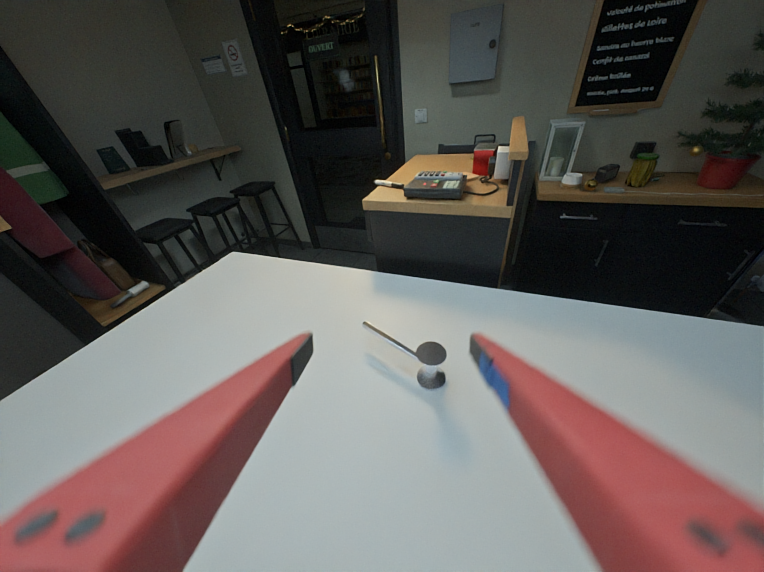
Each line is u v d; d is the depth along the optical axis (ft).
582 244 5.067
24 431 1.961
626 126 4.838
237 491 1.529
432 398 1.861
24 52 4.721
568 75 4.722
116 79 5.856
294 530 1.368
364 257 8.680
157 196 6.873
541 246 5.365
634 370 1.882
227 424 0.222
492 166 2.886
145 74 6.301
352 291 2.930
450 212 2.655
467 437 1.639
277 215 9.280
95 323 4.644
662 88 4.376
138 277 5.971
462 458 1.552
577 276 5.460
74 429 1.935
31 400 2.177
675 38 4.053
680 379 1.799
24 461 1.784
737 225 4.107
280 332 2.528
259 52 6.305
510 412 0.296
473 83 5.259
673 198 4.129
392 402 1.866
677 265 4.708
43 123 3.914
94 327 4.692
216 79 7.141
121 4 5.760
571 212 4.817
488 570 1.194
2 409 2.134
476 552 1.242
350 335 2.411
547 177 5.186
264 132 7.558
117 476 0.169
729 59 4.013
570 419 0.223
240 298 3.028
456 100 5.519
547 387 0.272
